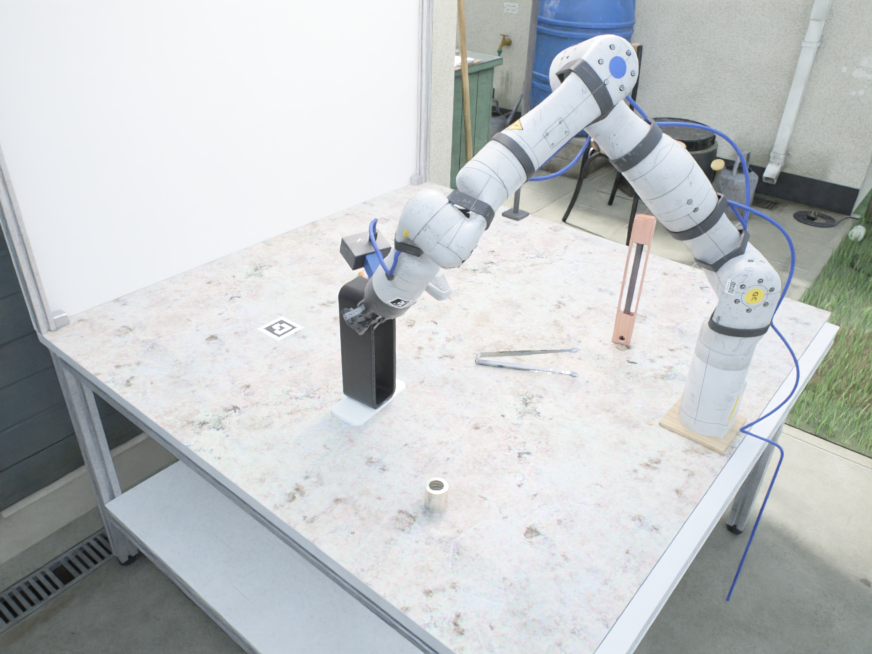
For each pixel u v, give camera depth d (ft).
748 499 6.314
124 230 5.110
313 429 4.067
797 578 6.149
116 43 4.596
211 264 5.767
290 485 3.685
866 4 11.824
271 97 5.691
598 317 5.231
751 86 13.427
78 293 5.009
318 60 5.926
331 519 3.497
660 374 4.635
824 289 10.695
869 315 9.801
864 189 13.602
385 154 6.988
